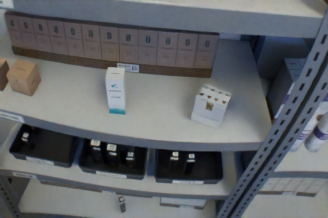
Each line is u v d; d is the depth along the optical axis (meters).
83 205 0.927
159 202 0.968
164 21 0.406
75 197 0.950
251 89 0.715
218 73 0.770
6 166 0.735
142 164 0.813
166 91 0.696
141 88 0.699
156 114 0.625
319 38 0.407
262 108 0.652
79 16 0.410
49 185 0.978
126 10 0.400
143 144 0.572
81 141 0.868
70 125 0.562
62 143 0.841
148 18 0.405
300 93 0.471
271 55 0.957
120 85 0.565
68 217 0.903
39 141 0.829
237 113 0.638
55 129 0.574
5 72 0.629
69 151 0.817
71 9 0.404
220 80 0.745
